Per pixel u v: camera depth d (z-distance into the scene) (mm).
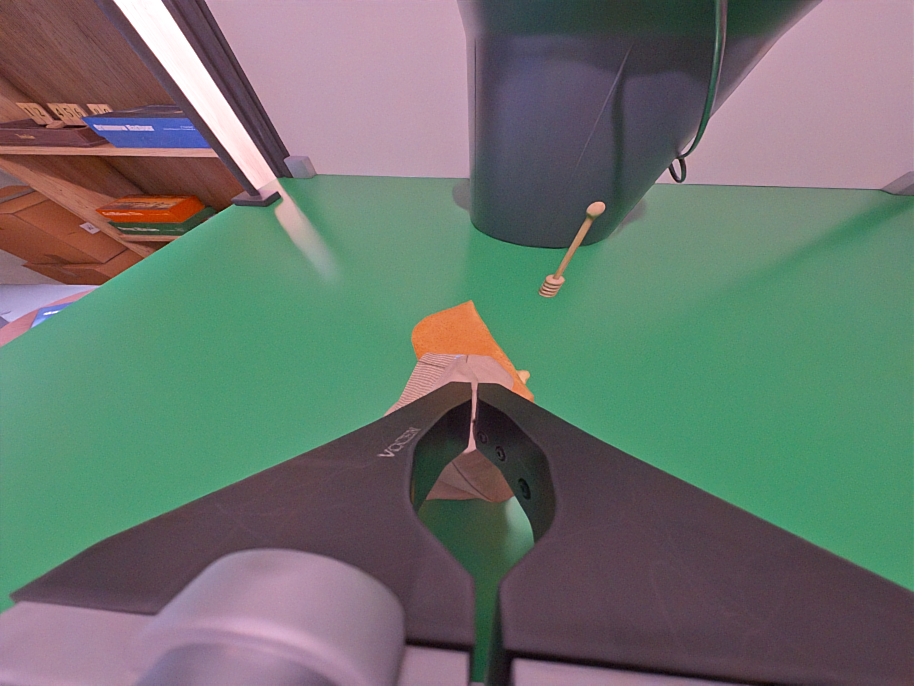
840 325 238
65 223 894
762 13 144
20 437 165
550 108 192
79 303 250
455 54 344
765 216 393
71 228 909
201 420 173
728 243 337
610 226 309
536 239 312
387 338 223
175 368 201
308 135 445
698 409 181
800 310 251
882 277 289
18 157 722
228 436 166
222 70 351
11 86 707
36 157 753
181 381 193
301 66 363
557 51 165
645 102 180
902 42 312
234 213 387
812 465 157
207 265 295
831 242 341
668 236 349
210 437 166
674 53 157
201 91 584
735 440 167
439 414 61
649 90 174
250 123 413
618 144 206
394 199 426
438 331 171
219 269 290
